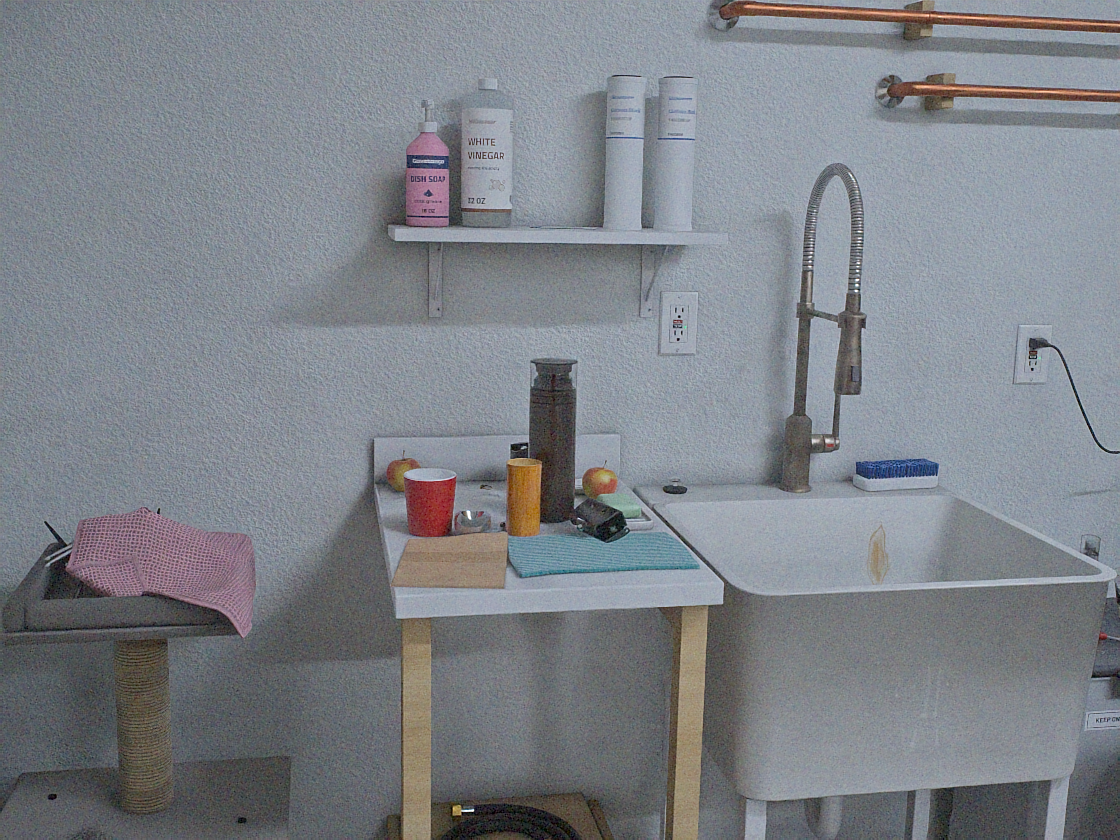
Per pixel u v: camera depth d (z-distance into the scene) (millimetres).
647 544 1825
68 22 1957
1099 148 2329
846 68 2209
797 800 2470
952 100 2190
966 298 2335
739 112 2187
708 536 2187
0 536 2085
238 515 2154
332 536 2192
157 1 1976
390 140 2084
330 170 2075
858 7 2111
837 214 2256
